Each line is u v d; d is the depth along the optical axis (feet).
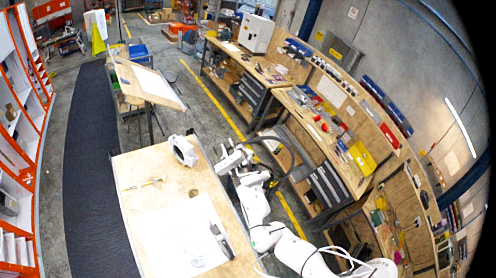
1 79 3.667
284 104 5.522
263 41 7.031
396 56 4.122
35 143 6.550
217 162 7.307
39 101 7.022
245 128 8.660
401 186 2.862
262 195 1.503
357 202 4.914
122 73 3.346
